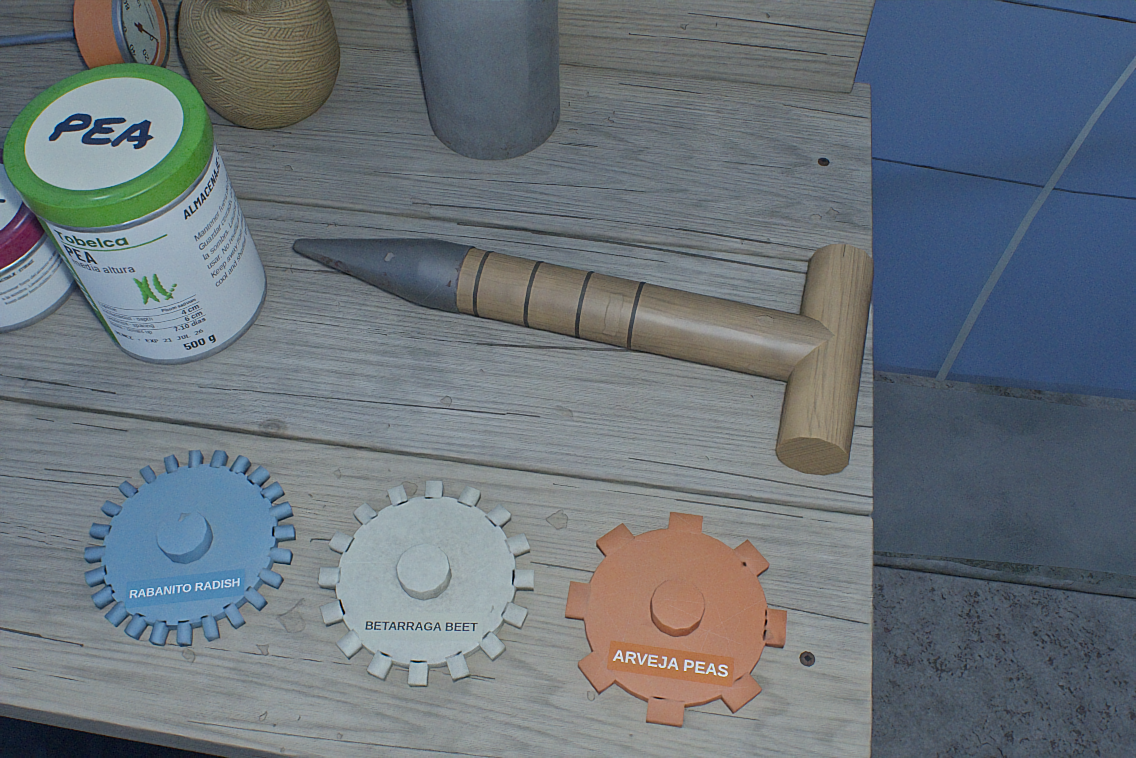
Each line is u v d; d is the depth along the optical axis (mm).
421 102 615
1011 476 1343
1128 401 1401
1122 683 1205
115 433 495
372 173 584
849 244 554
